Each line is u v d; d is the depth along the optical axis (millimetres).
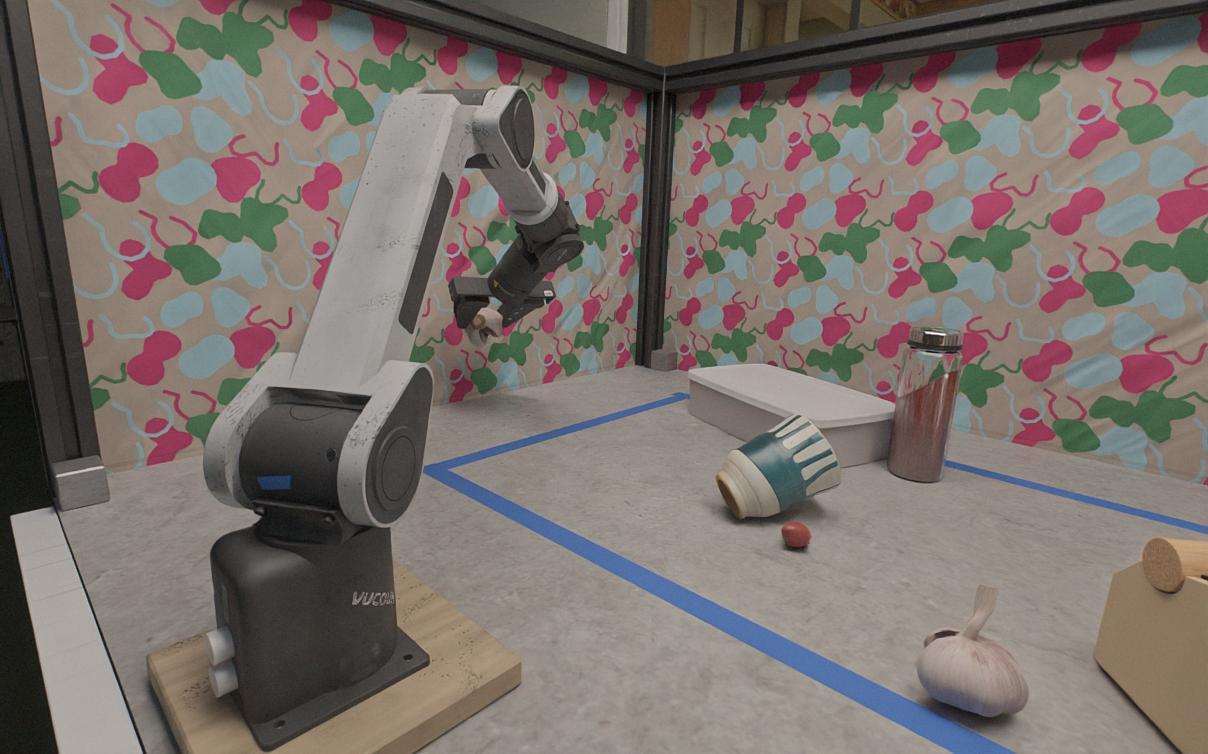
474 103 448
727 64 1008
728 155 1073
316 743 296
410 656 355
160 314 647
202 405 691
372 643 334
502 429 822
